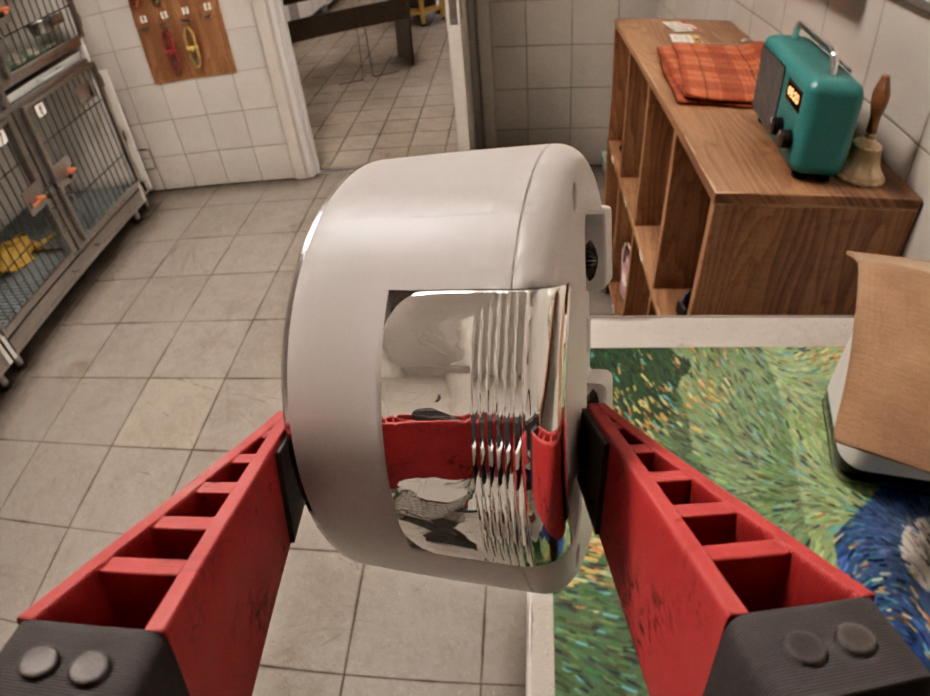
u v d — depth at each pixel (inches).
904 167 31.39
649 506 3.28
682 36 53.63
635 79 54.72
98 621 2.59
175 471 66.55
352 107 147.29
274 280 93.00
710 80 41.67
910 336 15.67
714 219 32.22
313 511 4.39
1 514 63.12
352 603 53.68
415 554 4.36
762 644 2.13
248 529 3.37
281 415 4.57
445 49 179.72
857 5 34.05
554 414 3.55
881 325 16.09
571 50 97.84
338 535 4.51
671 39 53.20
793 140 30.39
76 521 62.04
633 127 58.17
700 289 35.66
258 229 105.45
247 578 3.30
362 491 4.08
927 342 15.43
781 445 20.71
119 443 70.33
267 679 48.74
